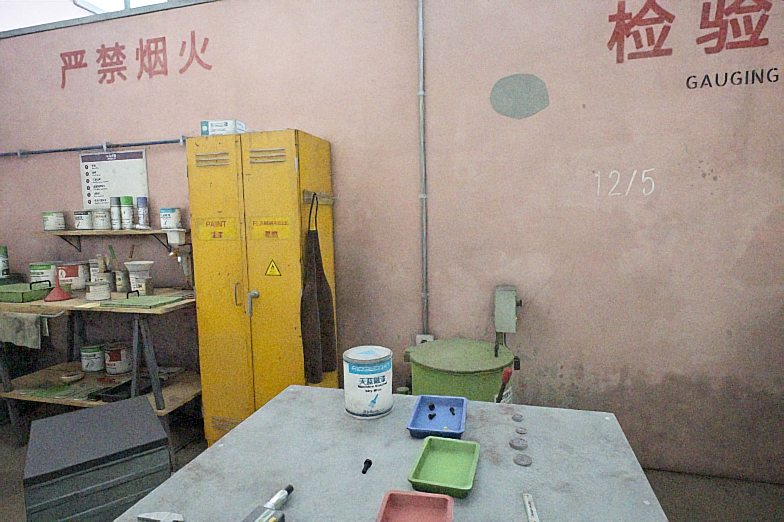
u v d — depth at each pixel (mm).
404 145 2178
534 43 1979
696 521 1673
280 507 630
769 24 1747
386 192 2225
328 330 2115
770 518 1681
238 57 2369
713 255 1875
